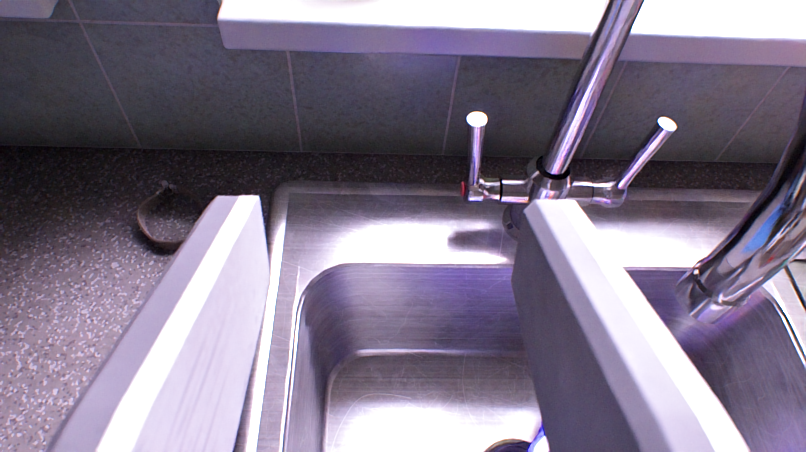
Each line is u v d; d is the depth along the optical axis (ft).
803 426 1.484
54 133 1.786
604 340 0.208
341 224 1.691
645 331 0.209
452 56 1.551
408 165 1.858
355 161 1.858
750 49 1.455
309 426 1.629
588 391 0.213
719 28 1.437
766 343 1.628
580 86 1.244
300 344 1.516
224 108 1.704
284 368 1.413
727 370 1.783
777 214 0.629
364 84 1.631
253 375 1.393
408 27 1.393
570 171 1.553
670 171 1.896
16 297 1.506
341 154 1.874
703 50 1.456
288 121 1.752
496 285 1.709
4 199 1.699
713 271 0.739
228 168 1.814
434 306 1.804
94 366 1.402
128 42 1.503
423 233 1.684
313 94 1.661
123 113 1.717
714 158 1.916
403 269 1.634
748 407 1.684
